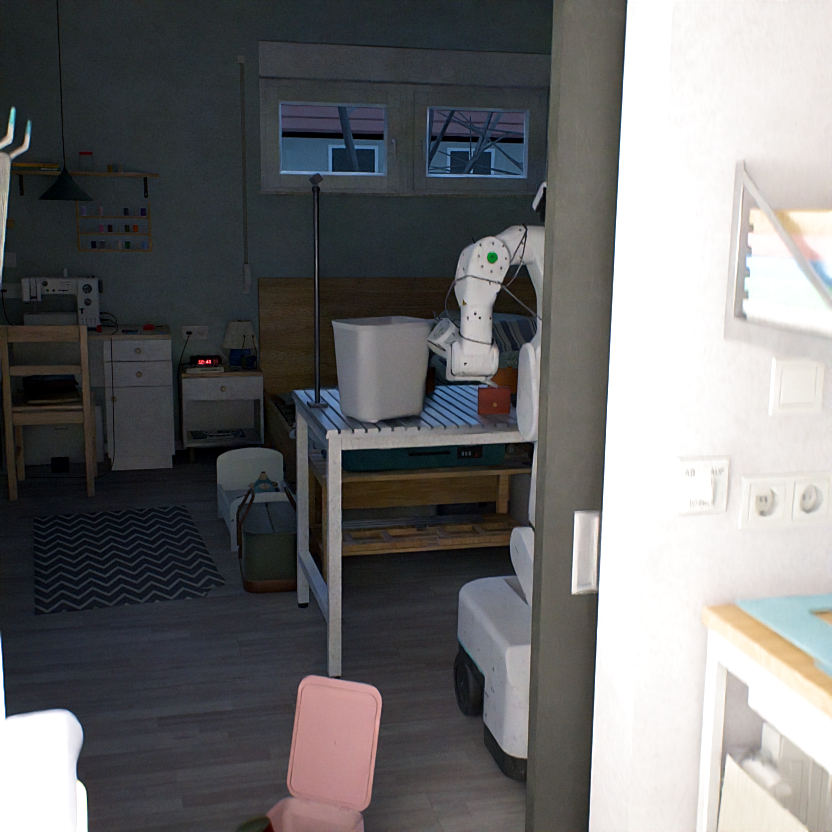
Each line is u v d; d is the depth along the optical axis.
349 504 4.751
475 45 6.572
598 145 1.631
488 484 4.890
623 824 1.686
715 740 1.622
